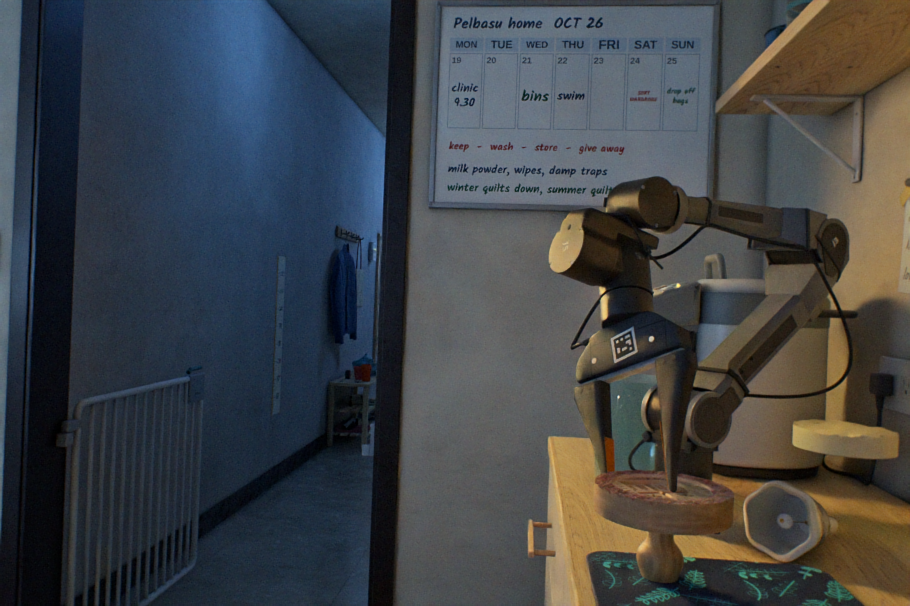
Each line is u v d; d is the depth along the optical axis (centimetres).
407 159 173.8
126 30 252.8
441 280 174.0
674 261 168.2
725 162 167.2
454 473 173.3
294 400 454.8
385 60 472.6
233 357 356.7
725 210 85.1
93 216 237.8
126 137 255.4
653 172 167.7
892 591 66.2
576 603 61.2
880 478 108.3
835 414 124.7
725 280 112.5
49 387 191.9
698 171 166.6
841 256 90.9
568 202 169.7
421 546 174.0
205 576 281.9
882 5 83.8
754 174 166.5
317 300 496.6
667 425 68.6
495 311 172.5
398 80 174.2
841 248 90.9
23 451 184.3
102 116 240.7
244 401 373.0
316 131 479.5
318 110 482.2
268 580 280.4
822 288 90.3
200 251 316.4
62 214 194.6
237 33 346.8
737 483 105.0
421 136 174.7
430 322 174.2
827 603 61.8
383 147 697.8
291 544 321.3
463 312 173.3
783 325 89.0
